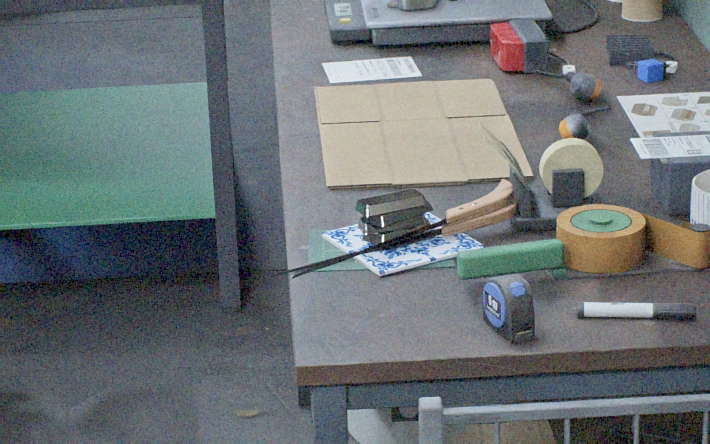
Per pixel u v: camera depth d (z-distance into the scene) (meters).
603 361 2.151
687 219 2.488
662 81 3.016
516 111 2.905
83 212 4.298
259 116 5.577
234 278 4.284
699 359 2.157
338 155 2.730
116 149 4.676
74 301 4.411
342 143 2.776
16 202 4.368
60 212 4.302
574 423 3.055
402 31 3.201
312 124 2.879
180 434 3.803
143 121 4.863
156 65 6.067
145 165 4.566
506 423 3.040
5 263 4.630
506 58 3.064
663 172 2.511
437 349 2.158
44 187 4.451
